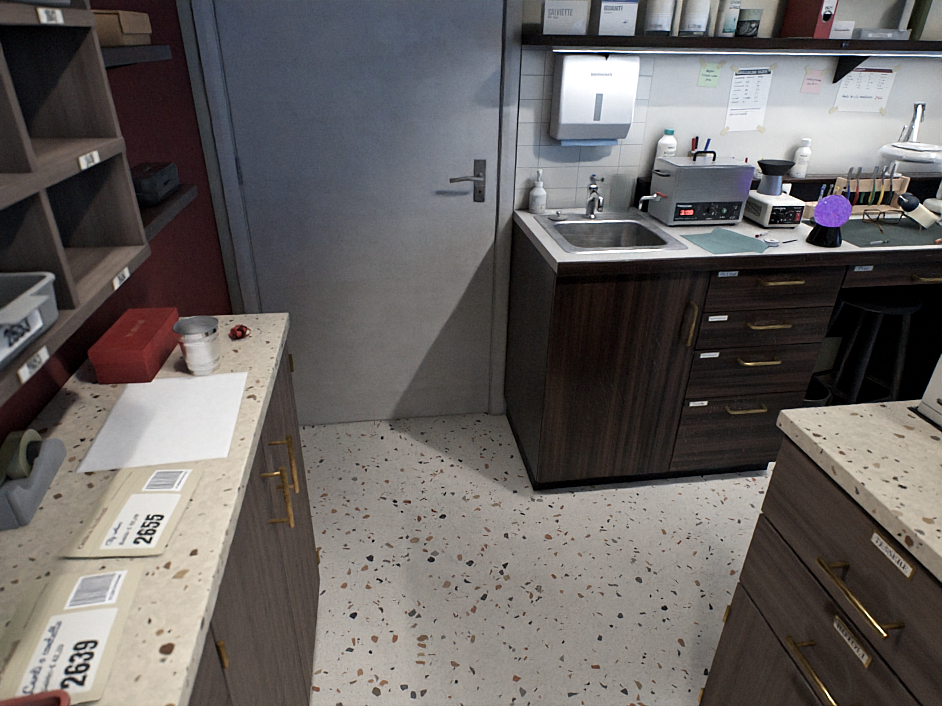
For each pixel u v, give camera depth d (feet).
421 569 6.047
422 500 6.946
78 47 2.220
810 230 6.572
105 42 2.881
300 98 6.337
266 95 6.278
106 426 3.013
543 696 4.898
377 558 6.167
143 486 2.573
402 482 7.221
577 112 6.426
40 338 1.790
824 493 2.974
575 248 5.868
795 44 6.116
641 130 6.975
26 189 1.722
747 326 6.203
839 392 7.616
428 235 7.226
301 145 6.552
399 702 4.838
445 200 7.061
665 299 5.911
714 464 7.038
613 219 6.831
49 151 2.093
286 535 3.933
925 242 6.241
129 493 2.532
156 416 3.098
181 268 5.515
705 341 6.212
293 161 6.616
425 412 8.393
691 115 6.980
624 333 6.023
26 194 1.721
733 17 6.151
